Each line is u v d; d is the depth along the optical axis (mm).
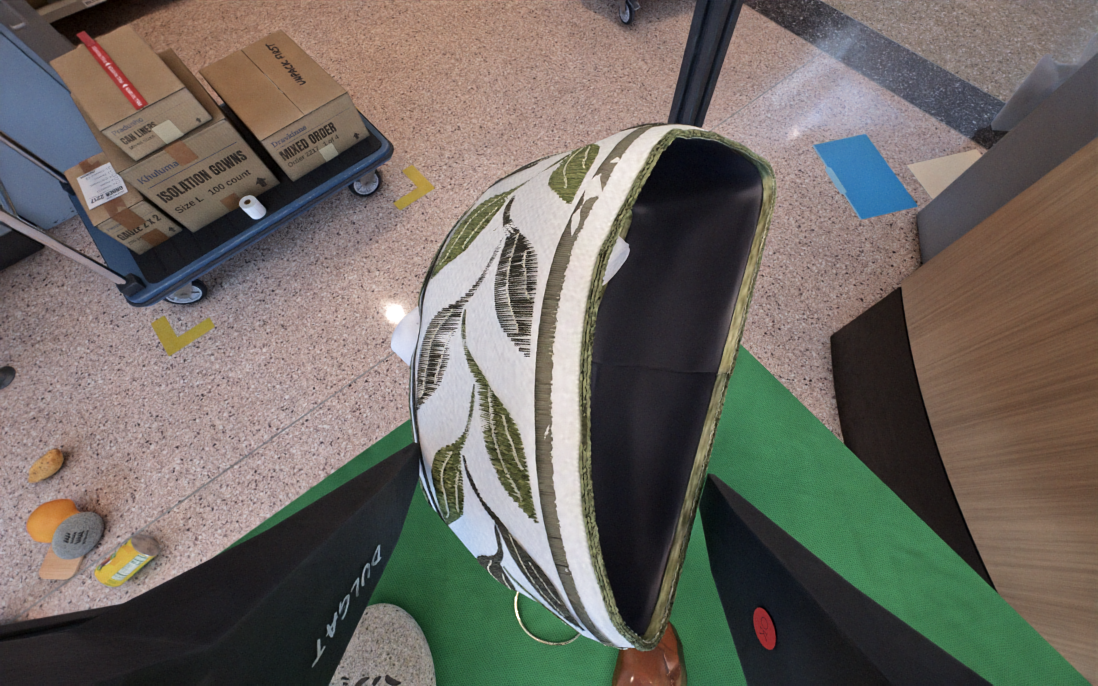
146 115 1088
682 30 1996
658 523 110
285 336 1432
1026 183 1141
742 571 87
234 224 1362
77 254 1120
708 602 373
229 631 52
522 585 103
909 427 1016
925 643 62
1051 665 351
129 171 1137
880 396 1117
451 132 1776
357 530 78
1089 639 686
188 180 1242
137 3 2164
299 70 1389
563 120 1789
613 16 2046
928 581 376
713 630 365
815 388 1326
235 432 1311
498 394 81
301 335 1432
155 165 1165
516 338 78
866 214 1573
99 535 1193
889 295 1132
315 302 1480
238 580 59
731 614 90
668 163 141
